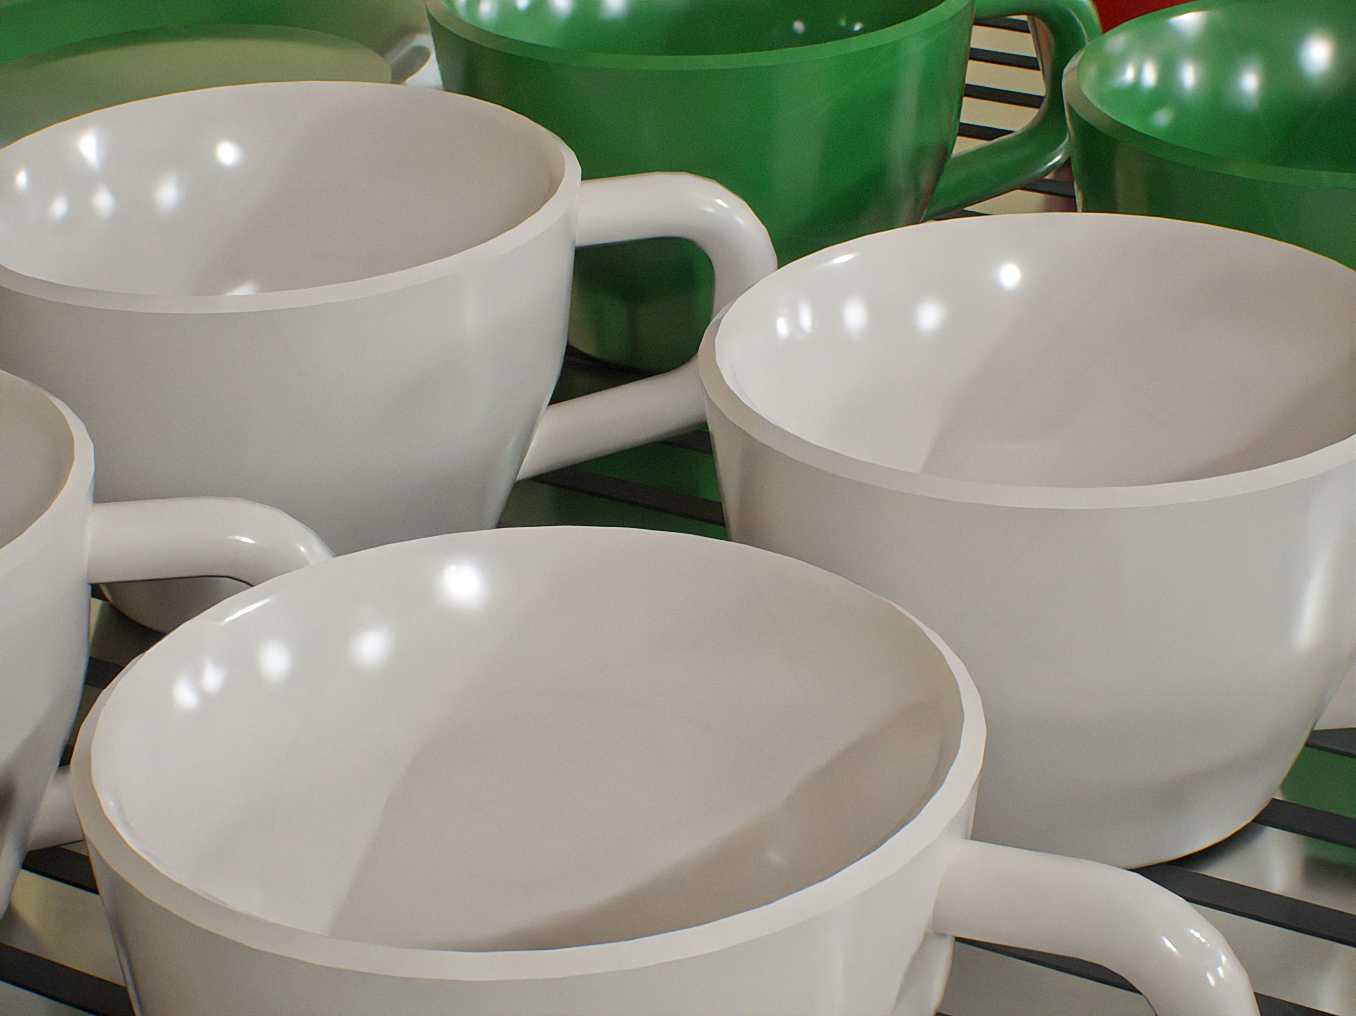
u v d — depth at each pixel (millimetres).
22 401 443
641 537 399
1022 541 408
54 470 432
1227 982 340
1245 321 478
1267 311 475
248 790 391
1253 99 578
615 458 570
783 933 326
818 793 394
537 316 498
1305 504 412
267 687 391
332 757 399
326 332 472
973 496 407
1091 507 404
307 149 551
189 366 473
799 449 420
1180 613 413
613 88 557
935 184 594
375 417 482
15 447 446
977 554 410
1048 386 492
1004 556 409
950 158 598
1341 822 458
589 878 408
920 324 486
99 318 472
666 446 574
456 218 545
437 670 403
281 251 556
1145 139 513
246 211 554
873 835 385
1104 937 340
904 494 410
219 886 387
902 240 482
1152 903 340
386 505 493
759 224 530
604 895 408
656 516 550
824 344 477
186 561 425
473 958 321
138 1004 353
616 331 592
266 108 549
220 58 702
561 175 508
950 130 589
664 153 561
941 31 572
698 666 400
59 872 458
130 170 545
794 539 427
